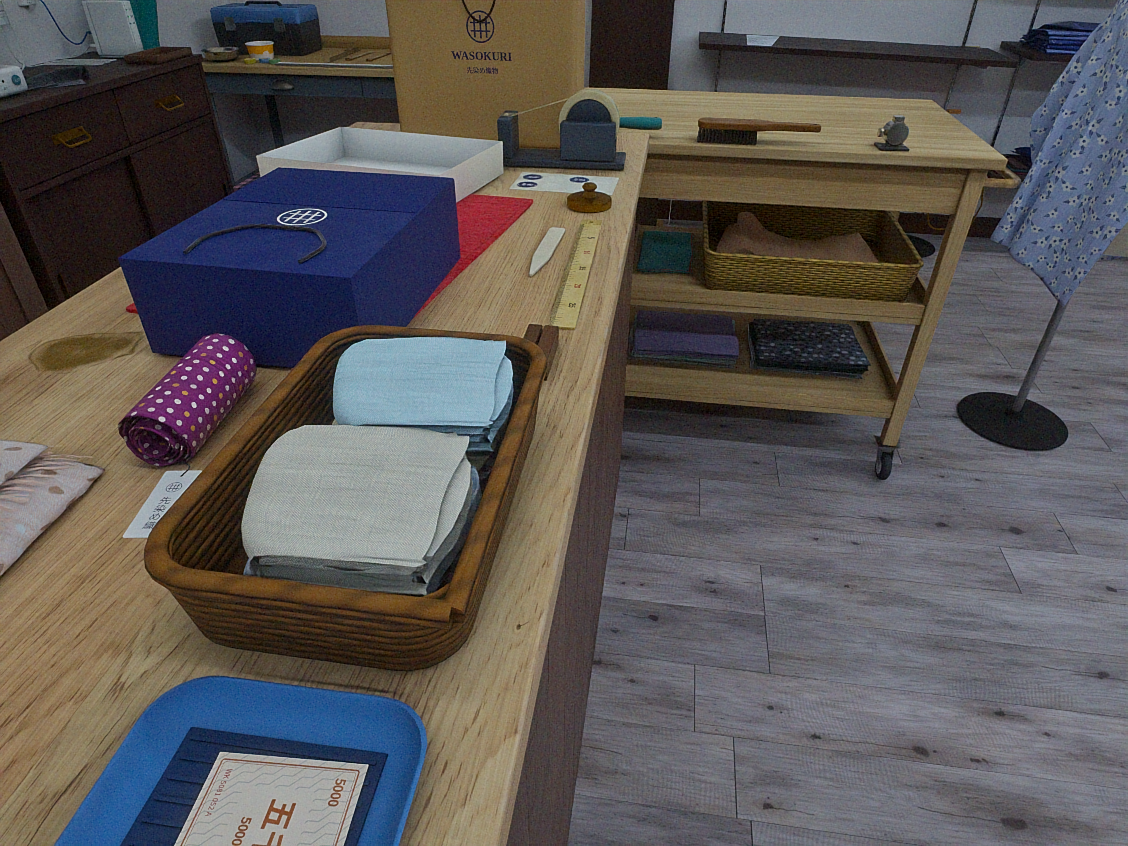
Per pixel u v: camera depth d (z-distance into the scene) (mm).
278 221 707
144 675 401
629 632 1530
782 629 1538
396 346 559
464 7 1194
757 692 1413
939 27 2983
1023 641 1513
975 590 1628
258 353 663
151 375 662
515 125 1206
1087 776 1273
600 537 1244
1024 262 1862
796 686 1424
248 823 331
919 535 1772
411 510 404
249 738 366
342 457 443
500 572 466
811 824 1206
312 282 608
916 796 1245
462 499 419
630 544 1744
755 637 1521
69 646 417
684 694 1409
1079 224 1712
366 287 630
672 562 1696
